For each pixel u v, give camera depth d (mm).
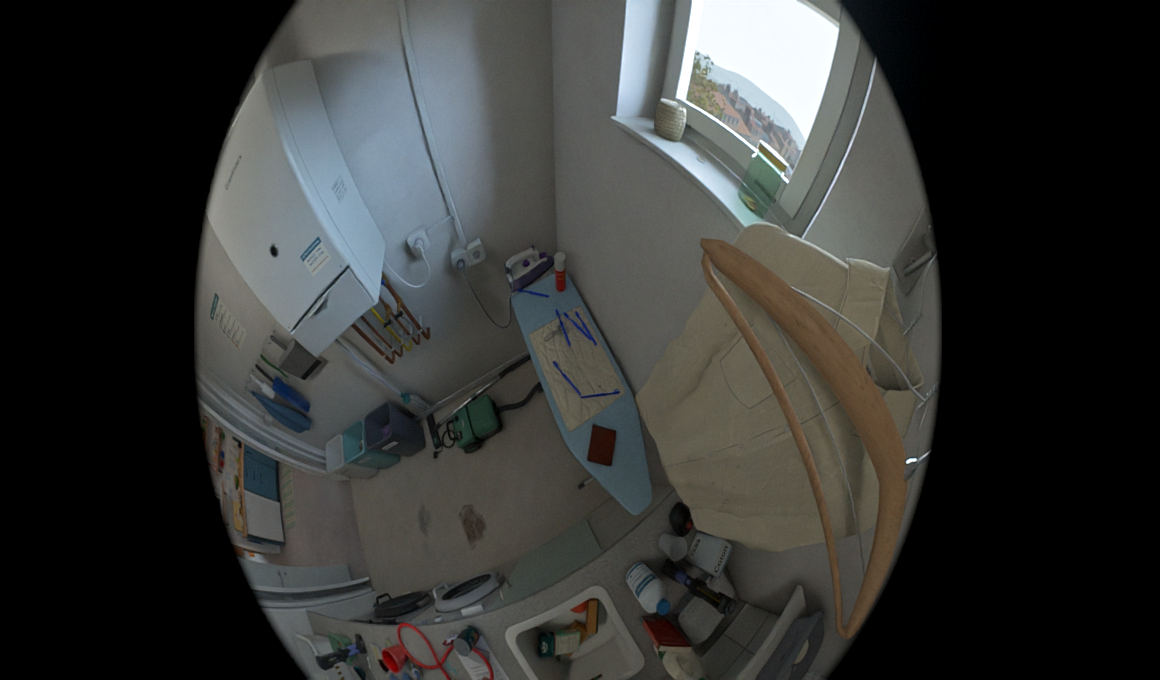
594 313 1046
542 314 997
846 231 93
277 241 153
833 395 105
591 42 357
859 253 79
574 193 800
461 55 381
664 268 505
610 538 744
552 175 891
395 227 628
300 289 270
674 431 496
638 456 736
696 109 337
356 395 960
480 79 471
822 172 145
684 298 472
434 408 1596
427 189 627
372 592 738
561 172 830
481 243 901
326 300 361
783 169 186
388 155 451
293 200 157
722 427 324
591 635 555
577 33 372
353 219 403
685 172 320
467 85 463
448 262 893
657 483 953
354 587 656
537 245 1137
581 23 339
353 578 750
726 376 294
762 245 173
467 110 524
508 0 308
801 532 134
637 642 402
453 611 576
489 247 977
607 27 293
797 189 204
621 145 467
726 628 326
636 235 562
